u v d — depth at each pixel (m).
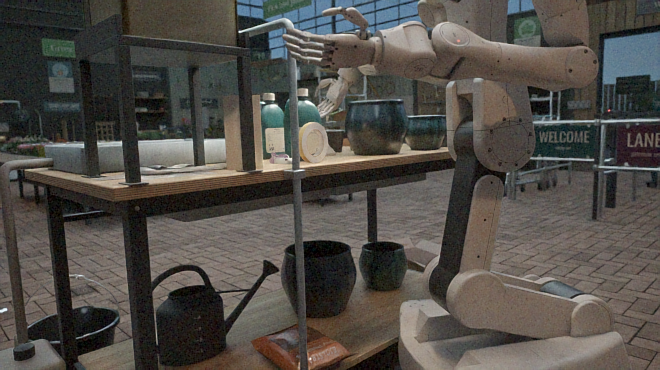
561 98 8.638
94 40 1.031
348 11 0.865
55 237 1.518
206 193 1.134
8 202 1.356
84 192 1.072
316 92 1.753
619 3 7.816
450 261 1.283
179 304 1.530
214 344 1.585
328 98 1.731
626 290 2.614
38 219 5.418
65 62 10.891
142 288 1.033
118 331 2.292
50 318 1.886
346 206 5.625
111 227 4.820
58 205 1.517
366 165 1.459
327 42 0.884
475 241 1.235
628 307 2.386
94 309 1.961
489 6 1.161
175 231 4.533
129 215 1.002
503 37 1.201
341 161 1.419
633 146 4.126
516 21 9.069
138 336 1.035
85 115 1.140
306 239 4.038
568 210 4.933
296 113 1.197
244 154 1.177
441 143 1.873
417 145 1.851
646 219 4.385
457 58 0.944
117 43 0.939
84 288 2.945
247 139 1.166
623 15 7.793
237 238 4.154
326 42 0.885
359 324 1.810
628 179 7.192
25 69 10.362
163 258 3.583
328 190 1.681
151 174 1.155
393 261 2.122
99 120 11.498
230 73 13.942
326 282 1.811
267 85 14.899
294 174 1.201
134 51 1.026
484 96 1.157
